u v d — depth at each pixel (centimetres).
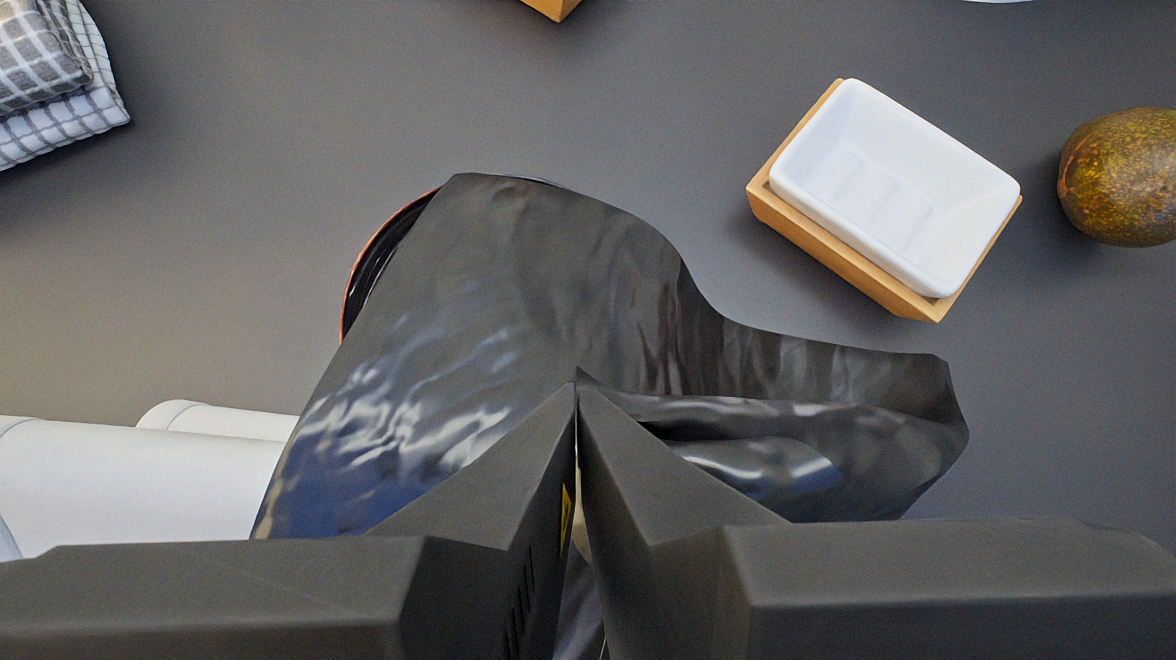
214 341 32.1
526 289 23.3
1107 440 32.4
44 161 34.9
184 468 18.8
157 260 33.4
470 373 20.8
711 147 37.0
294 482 18.7
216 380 31.5
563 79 38.1
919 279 29.5
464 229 24.3
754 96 38.3
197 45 37.8
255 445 19.7
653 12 40.1
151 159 35.3
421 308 21.7
